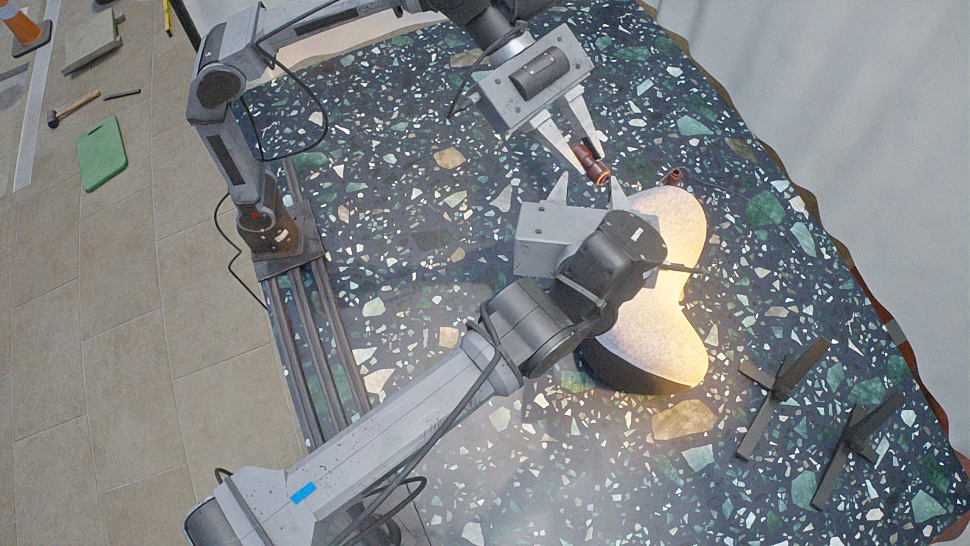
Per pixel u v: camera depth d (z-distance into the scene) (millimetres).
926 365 811
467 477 784
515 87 590
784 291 904
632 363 698
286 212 867
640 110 1076
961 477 746
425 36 1178
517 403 831
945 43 579
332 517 351
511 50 581
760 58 945
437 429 366
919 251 757
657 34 1180
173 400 1674
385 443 356
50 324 1790
